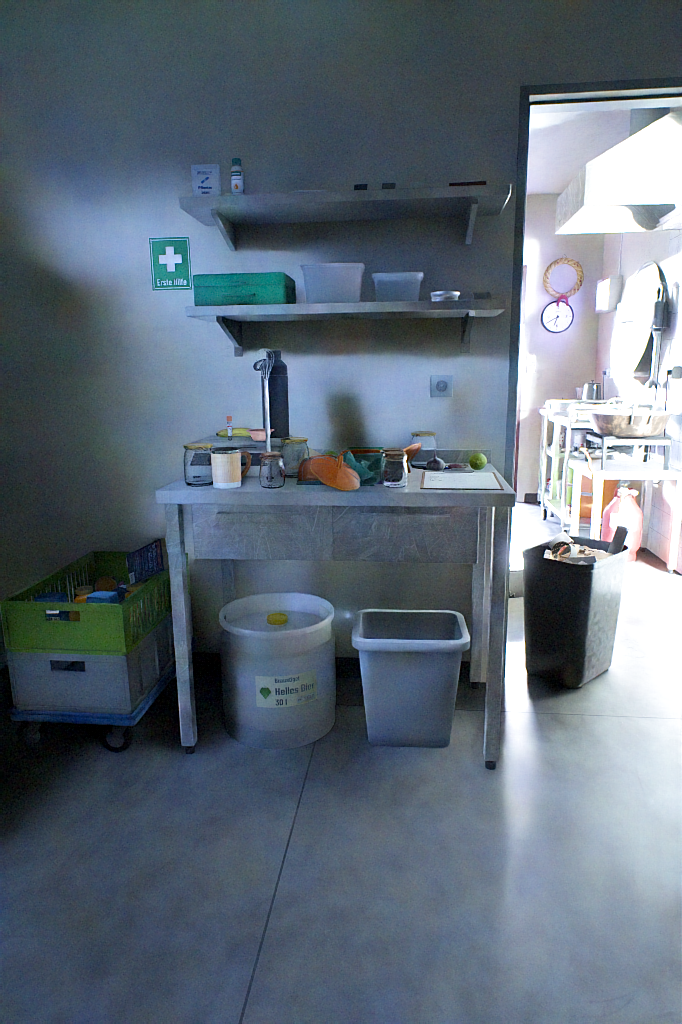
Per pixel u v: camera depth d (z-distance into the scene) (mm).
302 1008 1233
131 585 2271
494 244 2186
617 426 3773
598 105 2162
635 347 4358
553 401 5049
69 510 2549
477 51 2071
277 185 2217
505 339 2246
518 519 5295
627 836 1678
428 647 1954
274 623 2155
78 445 2489
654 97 2085
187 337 2358
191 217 2269
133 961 1337
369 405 2342
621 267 4998
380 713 2054
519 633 2988
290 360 2337
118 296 2353
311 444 2394
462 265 2210
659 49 2018
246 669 2039
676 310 3939
